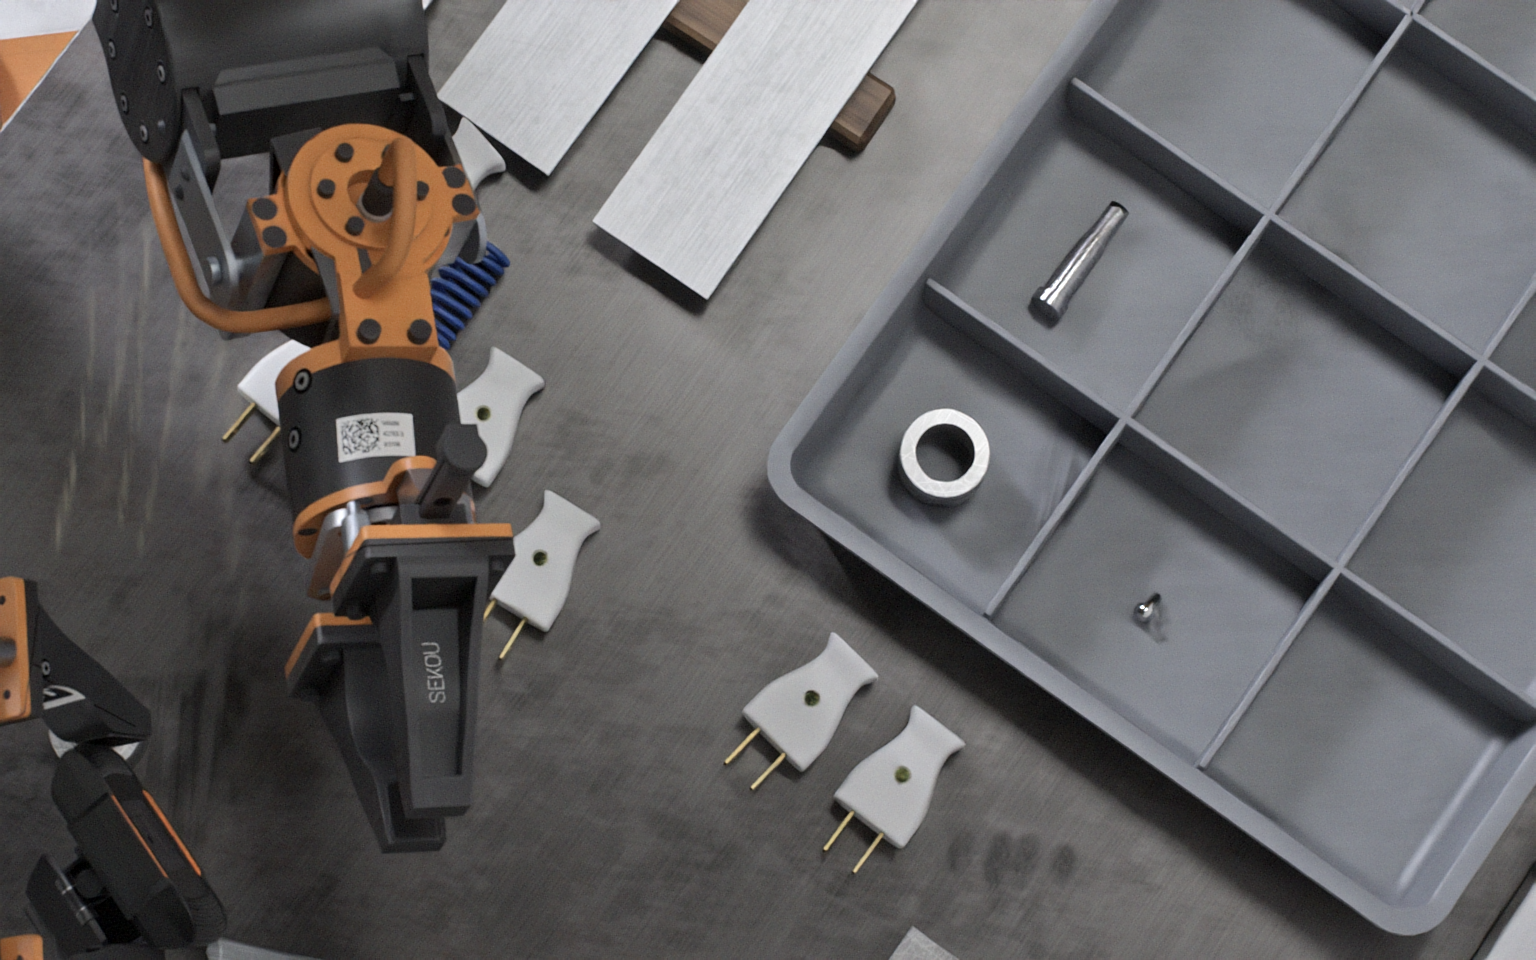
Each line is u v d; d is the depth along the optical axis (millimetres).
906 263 1316
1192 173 1335
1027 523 1336
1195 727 1322
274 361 1332
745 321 1353
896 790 1303
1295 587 1332
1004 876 1315
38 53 1752
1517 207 1359
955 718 1325
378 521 1134
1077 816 1319
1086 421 1343
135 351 1349
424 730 1103
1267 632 1329
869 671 1310
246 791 1319
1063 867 1316
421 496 1100
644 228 1342
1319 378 1347
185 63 1178
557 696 1326
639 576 1335
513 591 1317
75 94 1368
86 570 1334
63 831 1316
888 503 1337
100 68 1370
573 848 1316
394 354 1147
